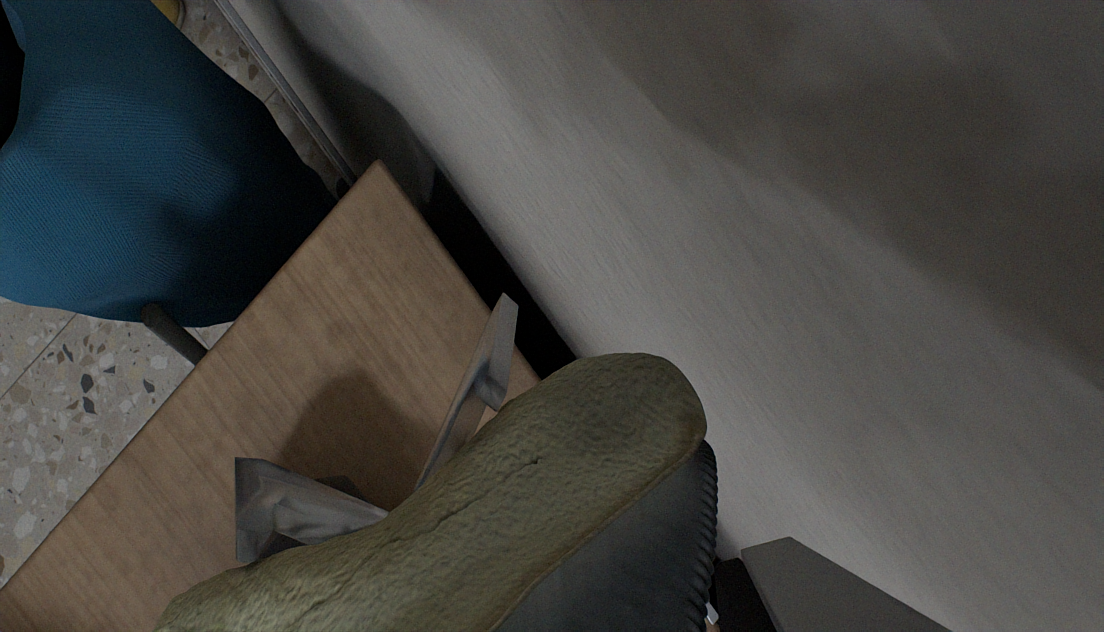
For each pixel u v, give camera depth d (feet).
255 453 0.987
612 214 0.517
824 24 0.221
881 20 0.202
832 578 0.206
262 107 1.852
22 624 0.958
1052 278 0.207
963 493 0.331
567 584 0.233
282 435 0.990
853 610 0.195
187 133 1.100
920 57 0.198
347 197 0.999
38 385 4.052
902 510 0.403
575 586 0.232
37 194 0.943
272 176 1.624
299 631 0.253
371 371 1.002
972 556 0.364
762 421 0.519
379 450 1.004
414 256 1.008
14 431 4.040
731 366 0.501
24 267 1.013
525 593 0.235
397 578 0.246
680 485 0.253
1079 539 0.276
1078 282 0.200
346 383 0.999
